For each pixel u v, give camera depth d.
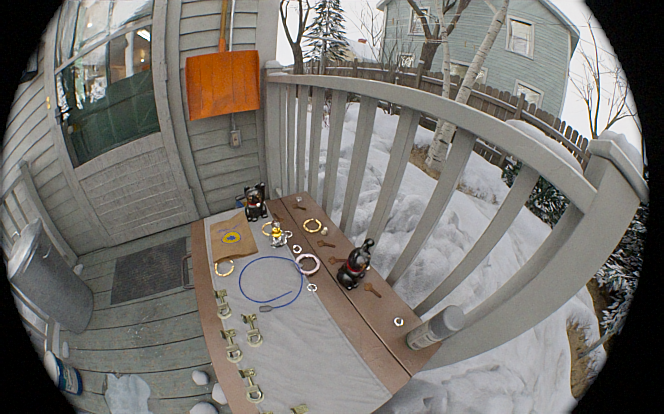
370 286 0.410
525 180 0.157
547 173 0.107
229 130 1.048
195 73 0.696
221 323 0.298
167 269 0.825
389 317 0.346
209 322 0.292
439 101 0.220
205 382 0.403
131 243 0.885
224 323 0.299
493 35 0.948
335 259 0.471
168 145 0.815
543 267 0.120
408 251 0.403
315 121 0.623
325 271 0.441
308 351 0.280
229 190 1.276
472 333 0.230
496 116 2.260
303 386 0.220
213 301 0.334
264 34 0.790
